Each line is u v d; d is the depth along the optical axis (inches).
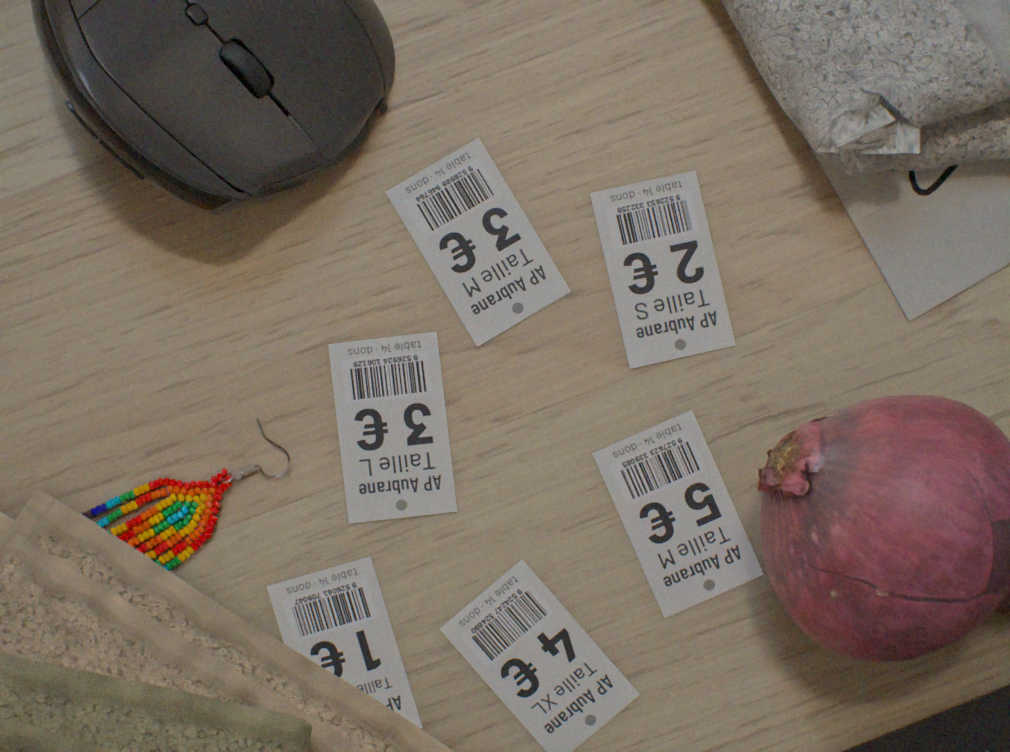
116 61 22.81
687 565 24.65
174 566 24.59
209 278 24.80
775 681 24.63
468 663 24.64
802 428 22.72
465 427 24.73
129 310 24.79
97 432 24.74
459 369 24.76
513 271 24.77
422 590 24.67
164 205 24.83
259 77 23.49
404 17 24.89
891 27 23.28
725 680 24.63
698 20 24.89
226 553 24.69
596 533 24.69
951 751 24.49
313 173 24.16
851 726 24.61
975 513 21.92
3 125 24.86
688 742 24.61
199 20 23.28
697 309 24.75
